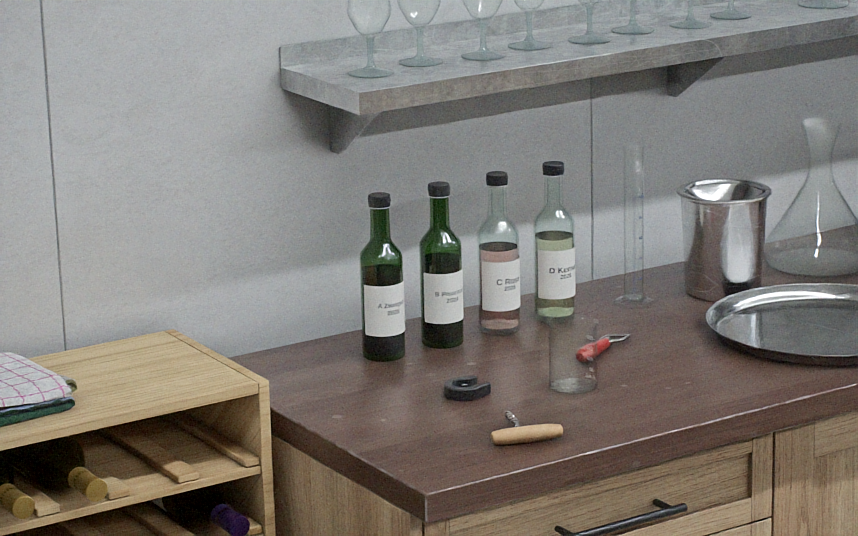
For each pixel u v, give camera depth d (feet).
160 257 11.712
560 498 10.685
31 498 10.604
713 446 10.916
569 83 12.783
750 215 12.453
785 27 12.511
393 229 12.399
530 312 12.483
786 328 12.119
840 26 12.711
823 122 13.807
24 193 11.250
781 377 11.420
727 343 11.879
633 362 11.680
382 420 10.983
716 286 12.560
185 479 10.846
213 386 10.874
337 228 12.216
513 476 10.339
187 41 11.520
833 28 12.689
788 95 13.619
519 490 10.374
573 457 10.495
